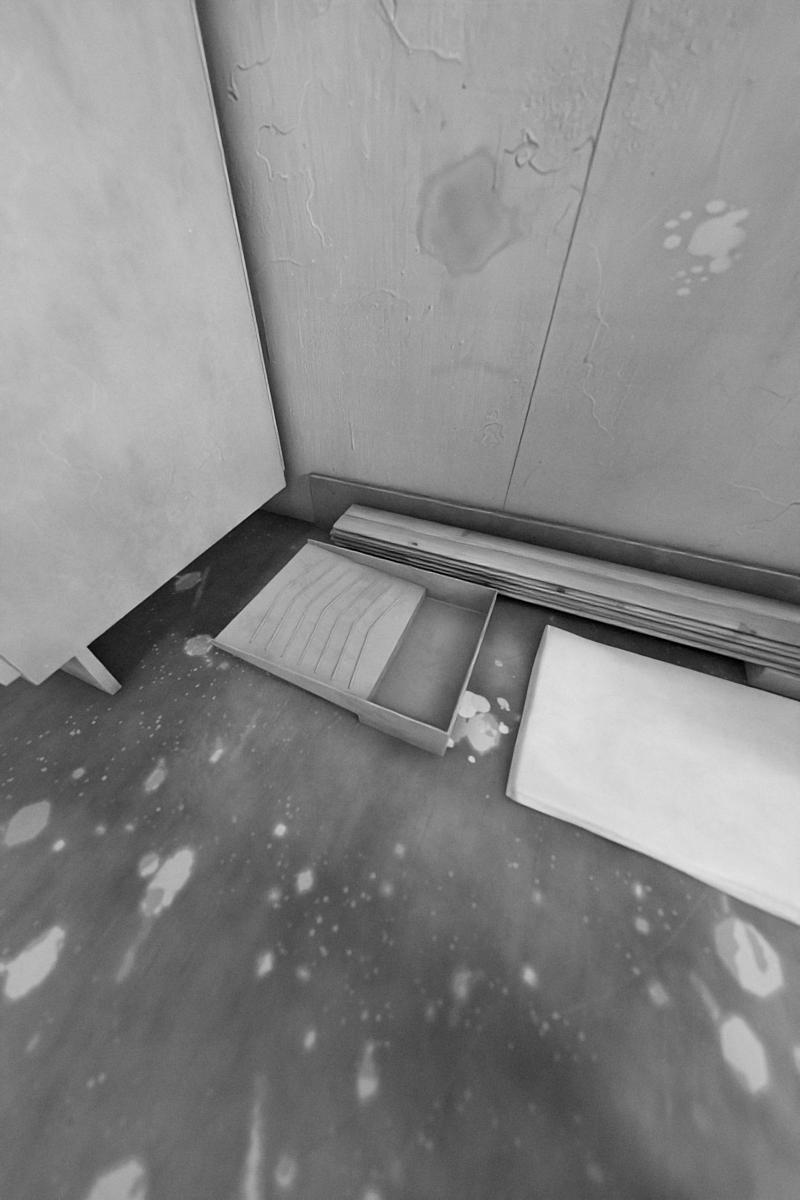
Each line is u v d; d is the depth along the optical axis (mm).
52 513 435
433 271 500
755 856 413
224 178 504
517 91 380
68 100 351
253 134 486
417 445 666
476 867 417
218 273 535
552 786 467
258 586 746
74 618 492
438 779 483
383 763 499
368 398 648
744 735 509
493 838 436
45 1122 304
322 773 491
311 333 617
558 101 374
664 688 554
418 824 448
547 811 451
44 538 435
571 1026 334
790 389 435
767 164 349
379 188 469
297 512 899
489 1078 315
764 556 555
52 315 385
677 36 327
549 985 352
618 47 342
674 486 545
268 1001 348
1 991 356
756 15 308
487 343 527
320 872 417
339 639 600
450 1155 289
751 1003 341
